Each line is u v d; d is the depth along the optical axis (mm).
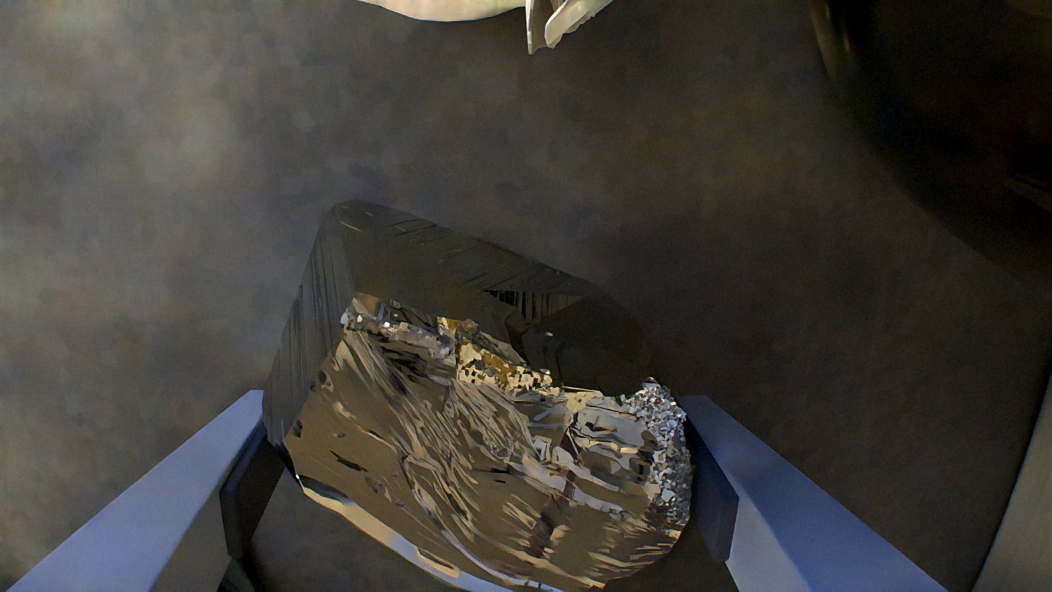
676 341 126
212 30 98
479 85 106
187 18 97
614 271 120
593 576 97
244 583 126
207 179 106
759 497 85
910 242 125
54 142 100
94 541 69
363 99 105
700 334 126
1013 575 150
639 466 93
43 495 123
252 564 133
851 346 132
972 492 153
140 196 106
